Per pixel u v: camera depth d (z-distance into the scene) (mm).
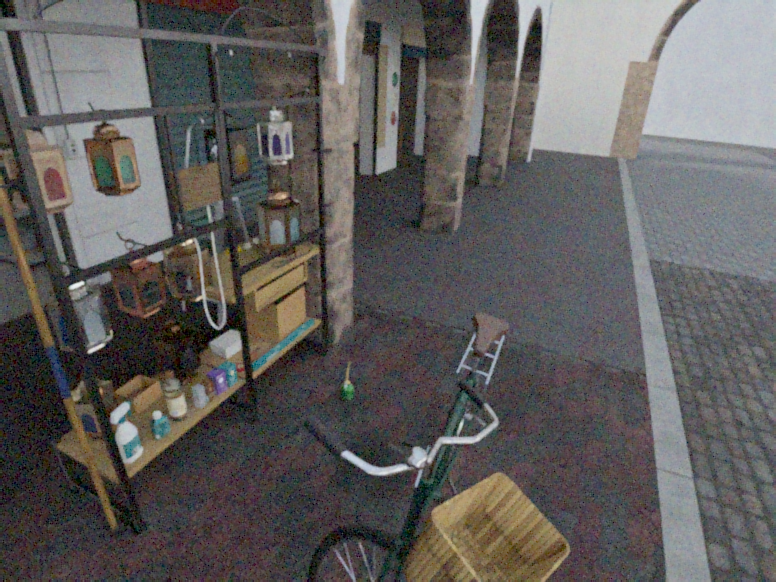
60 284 1346
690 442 2462
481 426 2546
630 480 2214
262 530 1912
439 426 2536
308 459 2284
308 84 2454
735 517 2017
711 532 1945
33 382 2727
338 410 2629
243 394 2723
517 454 2360
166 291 3931
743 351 3349
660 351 3316
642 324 3685
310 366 3010
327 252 2921
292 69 2449
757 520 2000
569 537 1924
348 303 3336
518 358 3179
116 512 1948
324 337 3064
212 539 1860
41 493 2007
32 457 2195
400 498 2092
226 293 2178
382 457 2314
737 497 2124
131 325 3392
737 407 2751
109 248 4002
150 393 2155
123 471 1716
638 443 2450
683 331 3603
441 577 911
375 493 2111
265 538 1877
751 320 3816
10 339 3145
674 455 2371
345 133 2761
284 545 1853
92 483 2079
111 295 3823
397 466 938
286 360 3061
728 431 2546
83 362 1471
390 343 3301
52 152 1318
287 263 2533
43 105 3233
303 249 2747
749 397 2843
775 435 2524
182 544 1832
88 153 1489
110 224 3960
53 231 3761
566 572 1782
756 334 3602
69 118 1263
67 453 1872
